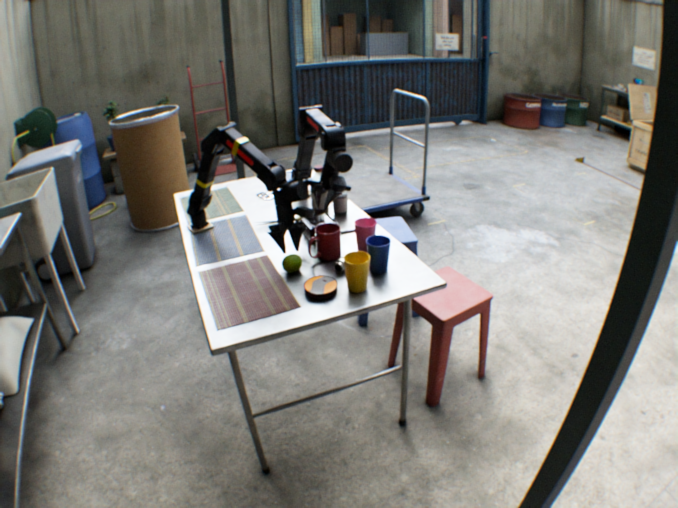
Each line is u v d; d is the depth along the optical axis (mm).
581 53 6408
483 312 1734
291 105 4998
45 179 2040
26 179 2186
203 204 1596
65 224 2630
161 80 4253
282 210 1406
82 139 3560
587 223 3257
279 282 1333
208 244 1555
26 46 3159
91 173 3761
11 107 2789
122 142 2983
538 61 6130
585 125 6371
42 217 1918
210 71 4438
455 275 1860
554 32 5986
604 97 6312
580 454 631
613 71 5944
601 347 532
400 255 1451
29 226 1861
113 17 3679
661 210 404
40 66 3549
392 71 5224
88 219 2953
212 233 1630
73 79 3799
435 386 1755
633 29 5250
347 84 5087
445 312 1646
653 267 431
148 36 3954
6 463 1102
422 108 5636
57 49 3556
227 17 2461
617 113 5754
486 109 5938
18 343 1587
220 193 1977
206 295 1280
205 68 4398
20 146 2968
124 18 3740
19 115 3001
